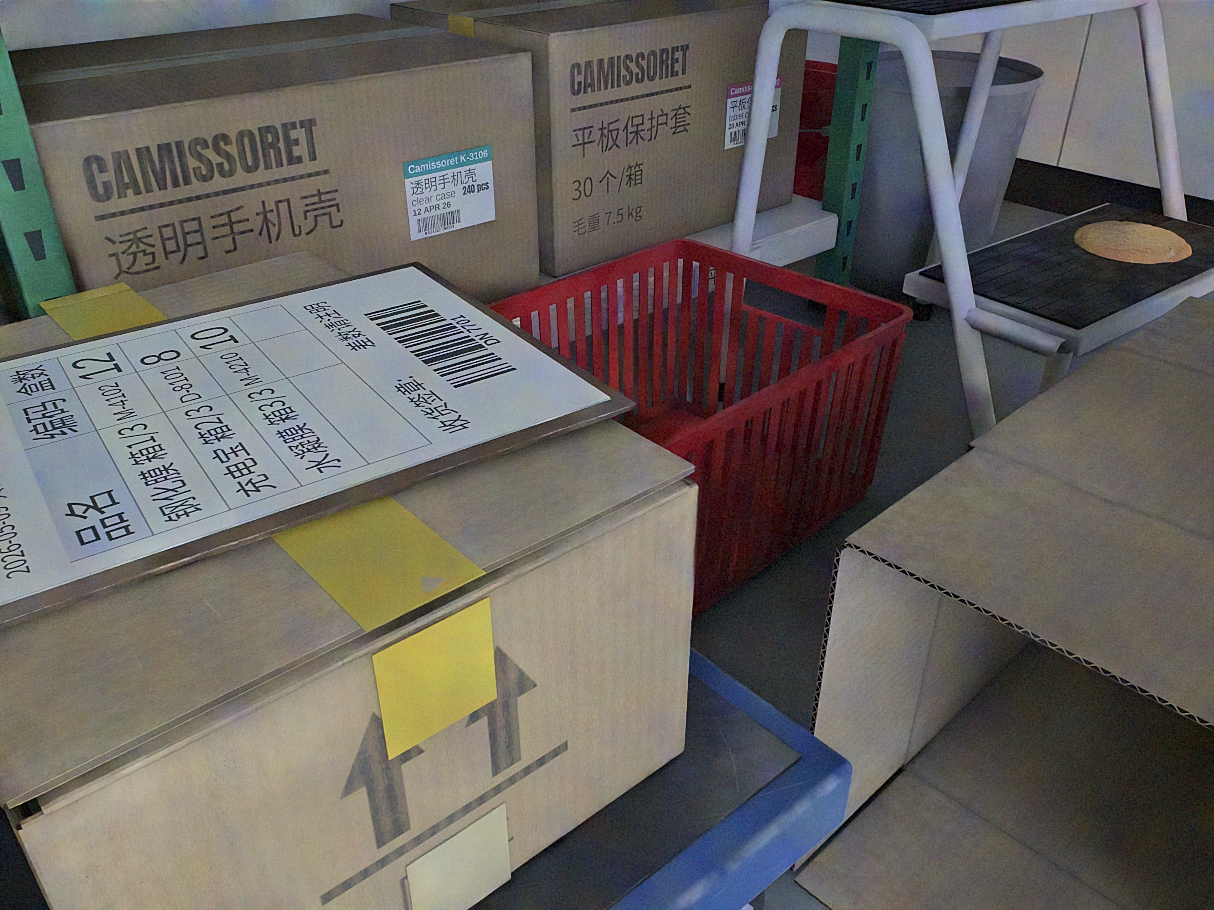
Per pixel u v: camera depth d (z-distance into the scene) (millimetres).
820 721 574
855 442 943
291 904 366
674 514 426
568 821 467
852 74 1254
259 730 324
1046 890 633
